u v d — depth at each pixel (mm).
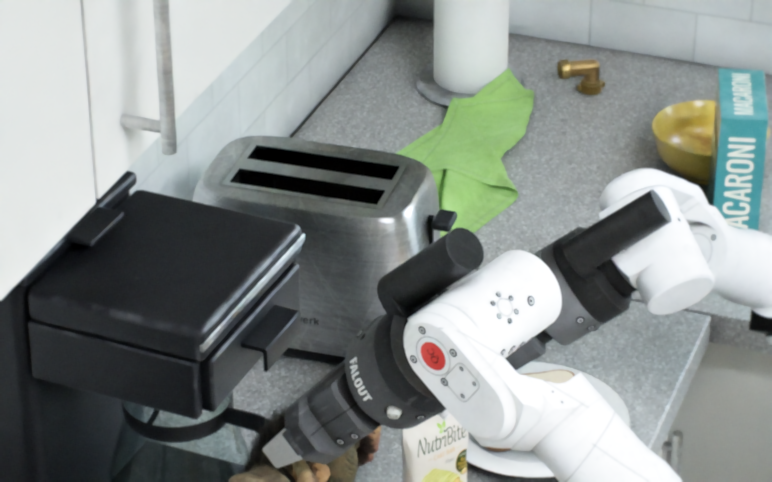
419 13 3262
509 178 2862
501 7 2990
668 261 1991
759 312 2205
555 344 2534
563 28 3189
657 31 3139
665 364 2500
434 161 2890
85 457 2177
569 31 3188
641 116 3006
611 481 1640
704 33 3115
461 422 1669
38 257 1606
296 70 2939
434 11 3024
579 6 3164
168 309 1967
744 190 2637
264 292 2046
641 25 3143
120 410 2226
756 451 2708
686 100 3046
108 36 1649
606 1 3145
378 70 3125
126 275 2015
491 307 1666
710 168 2750
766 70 3108
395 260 2417
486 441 1671
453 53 3012
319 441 1792
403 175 2477
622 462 1644
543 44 3195
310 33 2963
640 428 2396
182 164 2641
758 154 2611
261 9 1920
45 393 2075
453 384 1658
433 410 1737
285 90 2914
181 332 1944
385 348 1720
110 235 2075
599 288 2015
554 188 2840
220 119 2726
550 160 2902
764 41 3088
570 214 2784
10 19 1504
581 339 2543
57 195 1617
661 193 2026
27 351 2037
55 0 1560
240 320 2018
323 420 1794
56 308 1990
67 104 1606
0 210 1539
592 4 3155
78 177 1644
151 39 1721
